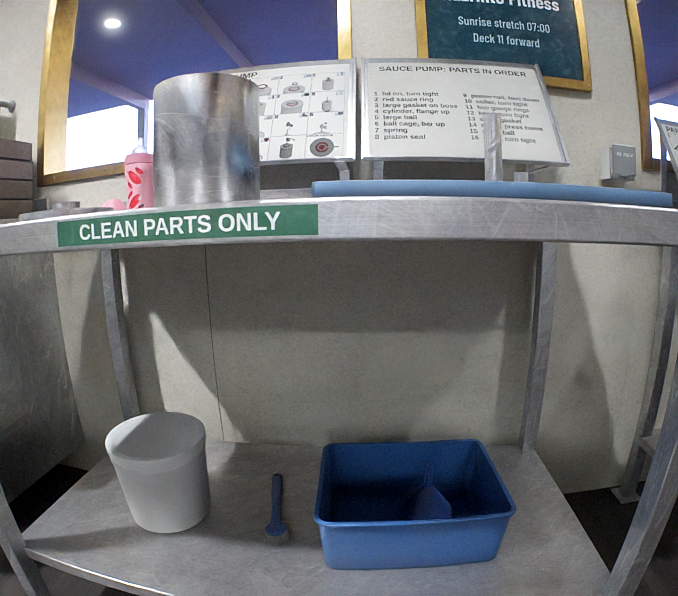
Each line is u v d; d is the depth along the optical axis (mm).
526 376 1046
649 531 435
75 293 1109
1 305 878
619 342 1009
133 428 783
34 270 1010
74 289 1107
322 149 829
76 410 1178
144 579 579
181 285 1075
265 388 1108
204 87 448
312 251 1032
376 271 1029
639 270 969
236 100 472
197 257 1058
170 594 556
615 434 1057
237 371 1106
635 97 886
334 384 1090
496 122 609
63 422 1105
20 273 952
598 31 862
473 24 880
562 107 915
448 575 614
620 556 481
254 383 1108
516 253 992
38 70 993
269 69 924
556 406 1055
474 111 837
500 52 888
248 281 1058
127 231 382
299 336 1074
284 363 1090
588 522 952
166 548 668
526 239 356
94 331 1125
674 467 415
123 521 728
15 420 897
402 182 408
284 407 1114
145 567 609
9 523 562
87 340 1133
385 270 1026
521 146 800
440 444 859
